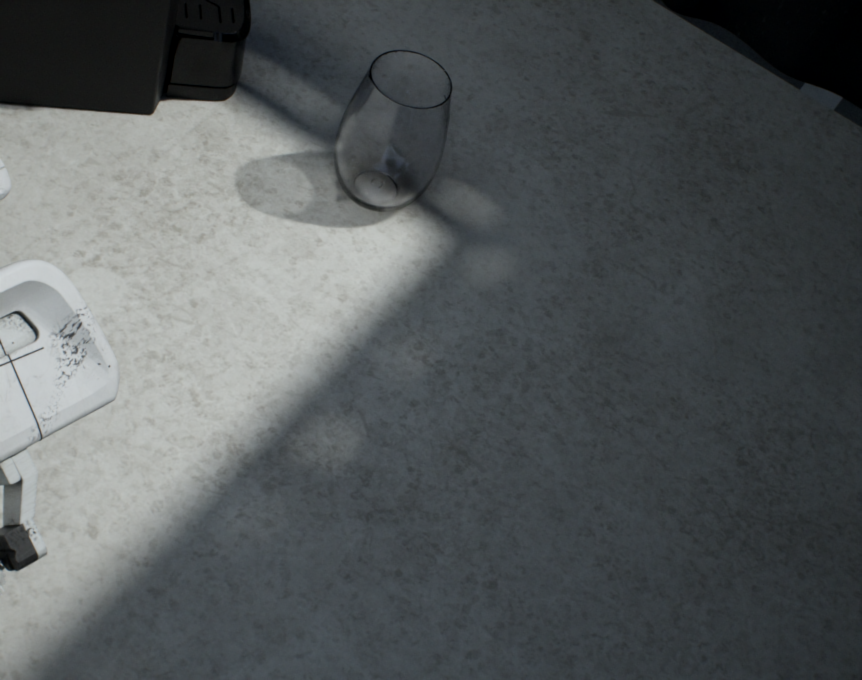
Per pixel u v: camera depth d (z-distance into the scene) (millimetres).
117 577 926
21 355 633
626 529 1049
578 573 1016
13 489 641
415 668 940
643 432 1109
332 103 1244
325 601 953
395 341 1102
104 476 968
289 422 1032
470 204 1212
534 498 1046
